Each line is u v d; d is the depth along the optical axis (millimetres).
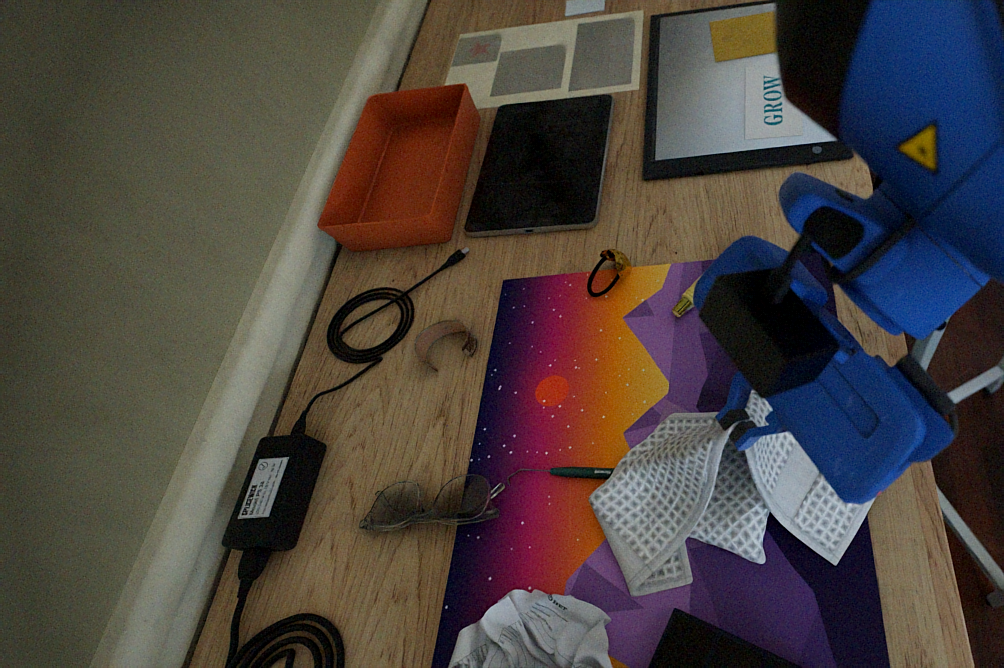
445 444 573
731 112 745
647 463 493
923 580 468
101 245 484
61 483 445
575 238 683
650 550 481
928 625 452
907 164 225
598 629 457
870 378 340
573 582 496
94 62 489
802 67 223
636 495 503
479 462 558
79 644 449
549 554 509
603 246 673
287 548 532
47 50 457
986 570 1182
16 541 416
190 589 524
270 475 541
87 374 467
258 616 512
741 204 680
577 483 538
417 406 597
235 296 604
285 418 608
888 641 450
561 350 609
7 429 416
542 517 526
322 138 739
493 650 461
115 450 483
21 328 428
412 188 750
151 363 517
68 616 443
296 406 613
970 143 205
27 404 428
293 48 708
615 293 637
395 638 491
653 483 499
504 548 516
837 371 355
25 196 436
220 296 587
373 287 681
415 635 490
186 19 574
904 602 462
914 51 198
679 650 420
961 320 1607
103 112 493
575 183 714
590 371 593
